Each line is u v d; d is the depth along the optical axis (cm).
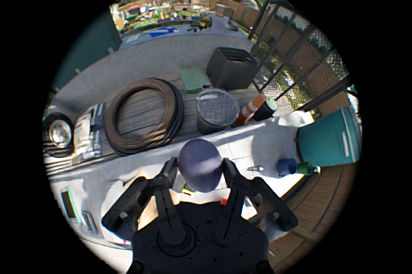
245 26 372.7
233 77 97.2
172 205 5.3
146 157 38.0
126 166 35.5
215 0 384.6
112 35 41.2
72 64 32.3
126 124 91.0
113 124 77.7
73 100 65.4
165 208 5.1
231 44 92.7
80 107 83.7
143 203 7.1
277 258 36.1
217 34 77.5
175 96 103.4
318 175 125.1
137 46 64.3
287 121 53.1
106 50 49.5
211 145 11.9
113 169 34.0
